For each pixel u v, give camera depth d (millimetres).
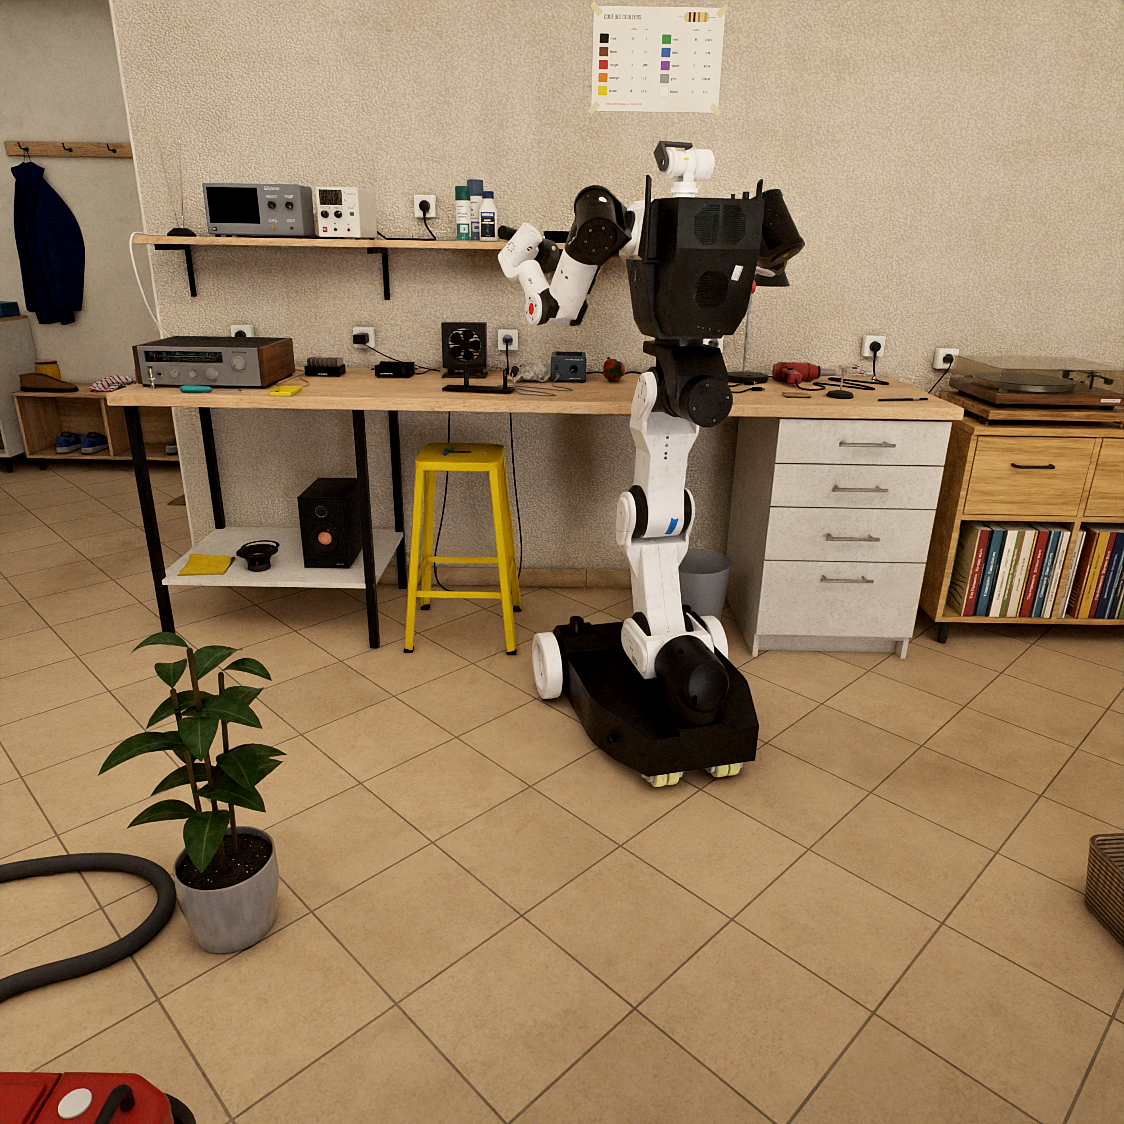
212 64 2709
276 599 3190
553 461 3177
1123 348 3009
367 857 1869
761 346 3017
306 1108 1329
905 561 2660
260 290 2961
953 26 2655
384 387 2648
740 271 1822
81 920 1685
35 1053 1410
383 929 1675
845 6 2638
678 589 2267
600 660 2401
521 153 2796
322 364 2849
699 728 2043
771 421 2603
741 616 2986
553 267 2295
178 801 1581
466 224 2672
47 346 4948
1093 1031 1483
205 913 1551
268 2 2646
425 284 2949
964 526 2840
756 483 2790
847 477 2562
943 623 2899
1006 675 2714
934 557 2870
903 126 2758
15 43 4386
